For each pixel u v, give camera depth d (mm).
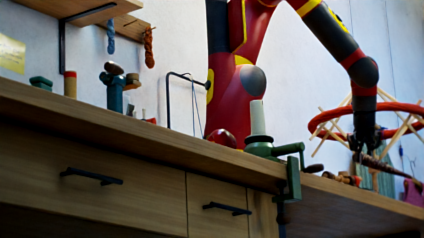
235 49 3224
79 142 2383
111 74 2506
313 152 4170
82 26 3437
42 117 2213
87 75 3426
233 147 2768
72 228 2439
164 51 3796
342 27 3442
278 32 4486
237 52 3458
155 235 2569
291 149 2874
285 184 2872
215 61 3222
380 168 3581
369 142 3638
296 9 3448
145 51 3643
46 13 3321
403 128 4118
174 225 2592
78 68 3399
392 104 3861
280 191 2870
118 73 2473
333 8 4952
